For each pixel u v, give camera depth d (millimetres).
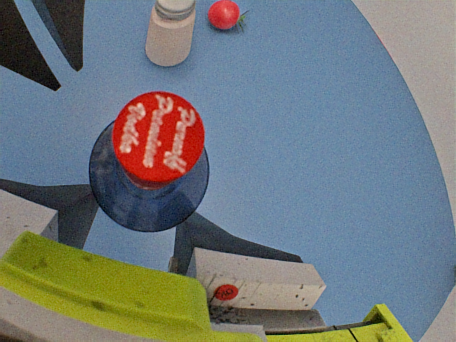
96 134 275
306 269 74
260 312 64
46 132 257
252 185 323
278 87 342
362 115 383
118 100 284
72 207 71
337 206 357
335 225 355
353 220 365
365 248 371
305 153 347
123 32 288
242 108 326
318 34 372
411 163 417
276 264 72
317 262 344
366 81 394
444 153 428
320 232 347
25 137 247
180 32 234
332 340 59
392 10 347
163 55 272
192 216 107
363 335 62
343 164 364
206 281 59
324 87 365
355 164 371
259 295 64
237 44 330
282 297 66
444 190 458
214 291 61
